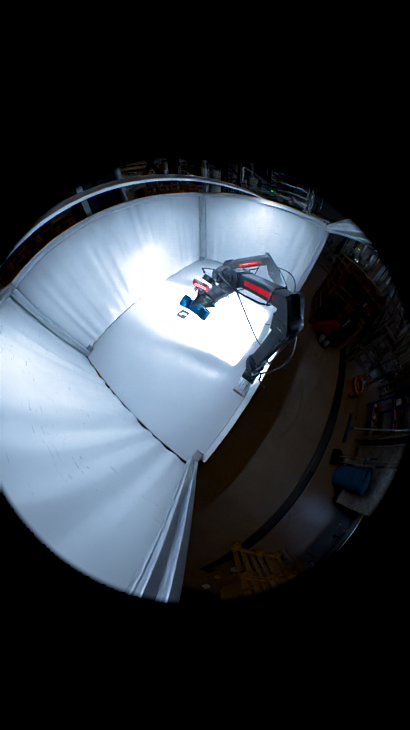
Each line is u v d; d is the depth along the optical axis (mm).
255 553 683
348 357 1394
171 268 930
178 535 112
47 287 297
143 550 75
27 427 94
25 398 116
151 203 333
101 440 263
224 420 613
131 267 657
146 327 805
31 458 68
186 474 343
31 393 141
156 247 666
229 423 610
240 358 704
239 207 424
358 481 474
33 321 281
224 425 606
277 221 388
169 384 681
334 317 1305
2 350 79
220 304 834
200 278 948
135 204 272
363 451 797
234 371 683
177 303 856
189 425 615
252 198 295
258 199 282
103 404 457
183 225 629
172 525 123
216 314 805
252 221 496
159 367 712
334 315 1315
